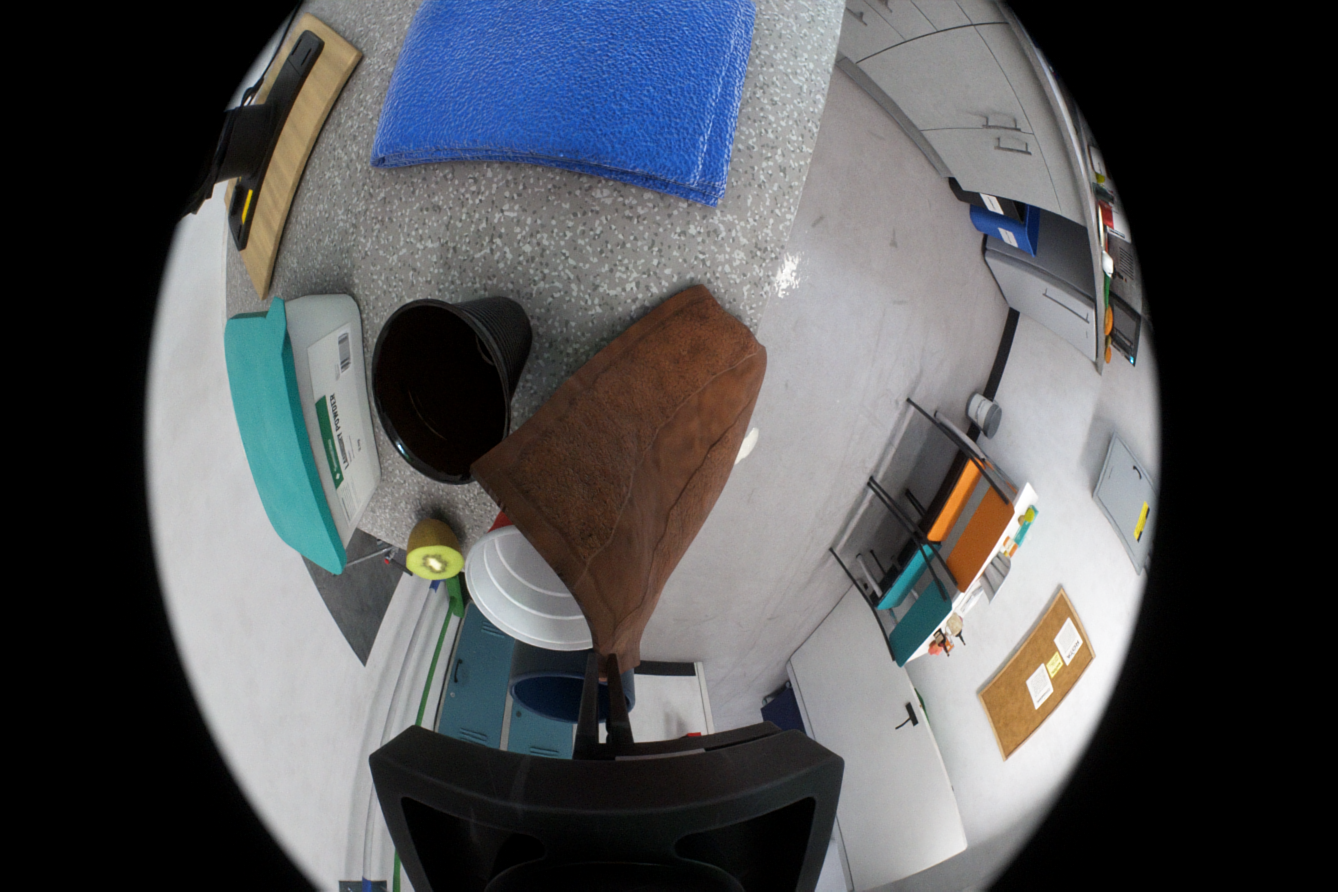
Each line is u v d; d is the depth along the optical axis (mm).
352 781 275
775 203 162
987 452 1298
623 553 119
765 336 1135
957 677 1087
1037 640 575
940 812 520
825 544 1700
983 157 437
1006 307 1094
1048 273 504
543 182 147
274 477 107
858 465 1462
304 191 98
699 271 179
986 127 298
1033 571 768
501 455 105
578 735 59
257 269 95
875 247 988
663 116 121
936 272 1026
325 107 66
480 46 86
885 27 301
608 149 126
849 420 1334
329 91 60
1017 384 1066
